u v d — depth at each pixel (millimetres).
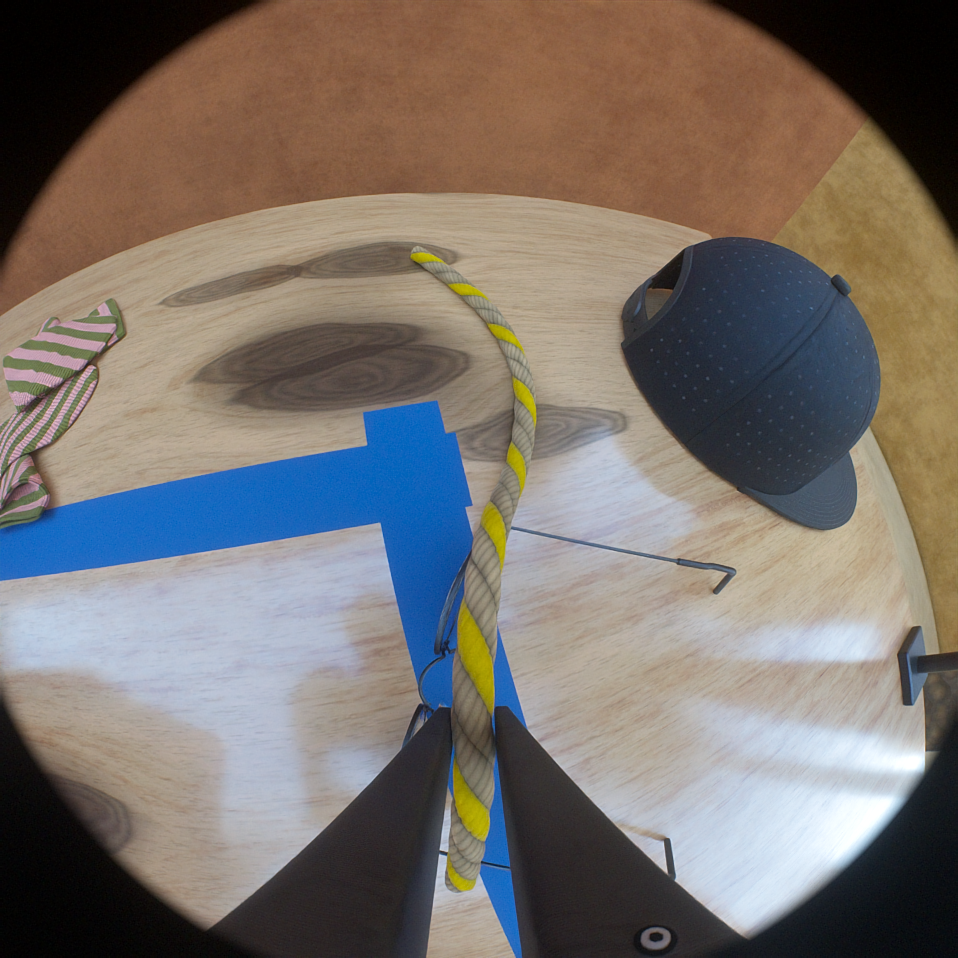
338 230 221
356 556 140
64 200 184
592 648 142
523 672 134
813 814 113
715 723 135
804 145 353
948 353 1006
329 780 103
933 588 1254
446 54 244
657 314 181
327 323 183
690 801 117
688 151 406
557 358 201
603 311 229
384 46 218
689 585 161
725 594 163
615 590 154
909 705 145
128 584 112
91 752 76
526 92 308
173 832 74
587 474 174
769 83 252
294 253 204
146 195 259
